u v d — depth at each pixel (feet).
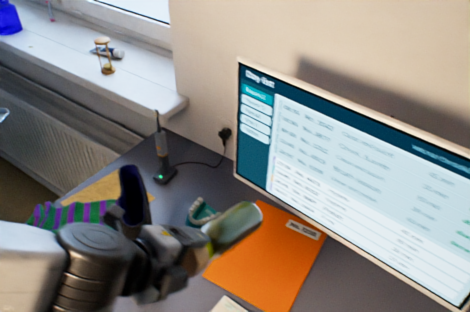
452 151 1.780
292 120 2.358
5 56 6.506
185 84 4.210
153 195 3.985
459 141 2.790
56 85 5.995
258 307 3.066
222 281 3.227
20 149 6.869
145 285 1.606
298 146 2.434
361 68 2.927
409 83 2.775
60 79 5.814
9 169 7.768
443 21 2.437
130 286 1.585
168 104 4.171
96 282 1.340
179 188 4.068
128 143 4.985
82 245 1.354
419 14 2.496
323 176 2.418
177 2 3.643
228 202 3.930
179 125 4.689
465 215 1.895
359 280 3.280
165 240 1.675
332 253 3.483
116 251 1.409
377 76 2.887
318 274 3.316
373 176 2.155
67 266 1.315
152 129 5.079
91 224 1.546
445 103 2.703
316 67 3.149
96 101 5.540
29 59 5.107
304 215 2.741
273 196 2.875
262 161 2.752
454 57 2.512
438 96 2.705
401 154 1.966
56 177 6.553
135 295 1.683
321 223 2.655
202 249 1.947
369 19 2.697
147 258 1.619
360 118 2.024
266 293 3.151
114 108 5.354
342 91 3.128
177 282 1.686
